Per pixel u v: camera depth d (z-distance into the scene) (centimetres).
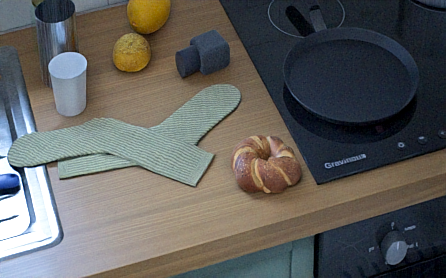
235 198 165.0
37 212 166.0
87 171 171.6
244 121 178.3
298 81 183.0
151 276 159.0
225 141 174.9
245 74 187.6
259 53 190.7
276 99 180.8
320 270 169.3
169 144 173.9
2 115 185.6
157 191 167.6
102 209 165.7
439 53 186.6
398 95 178.1
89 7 205.9
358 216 164.5
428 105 176.4
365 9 198.2
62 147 175.5
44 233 162.5
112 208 165.6
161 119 180.4
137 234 161.1
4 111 186.4
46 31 183.6
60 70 184.8
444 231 172.2
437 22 193.5
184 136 175.8
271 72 186.3
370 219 166.3
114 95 186.3
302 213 161.4
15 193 170.7
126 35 192.2
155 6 194.7
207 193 166.3
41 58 187.7
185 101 183.4
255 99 182.3
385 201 164.6
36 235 162.3
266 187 163.8
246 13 200.2
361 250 169.0
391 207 165.5
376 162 167.2
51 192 168.9
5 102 187.8
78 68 184.6
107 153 174.1
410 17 195.3
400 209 167.1
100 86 188.5
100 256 158.4
